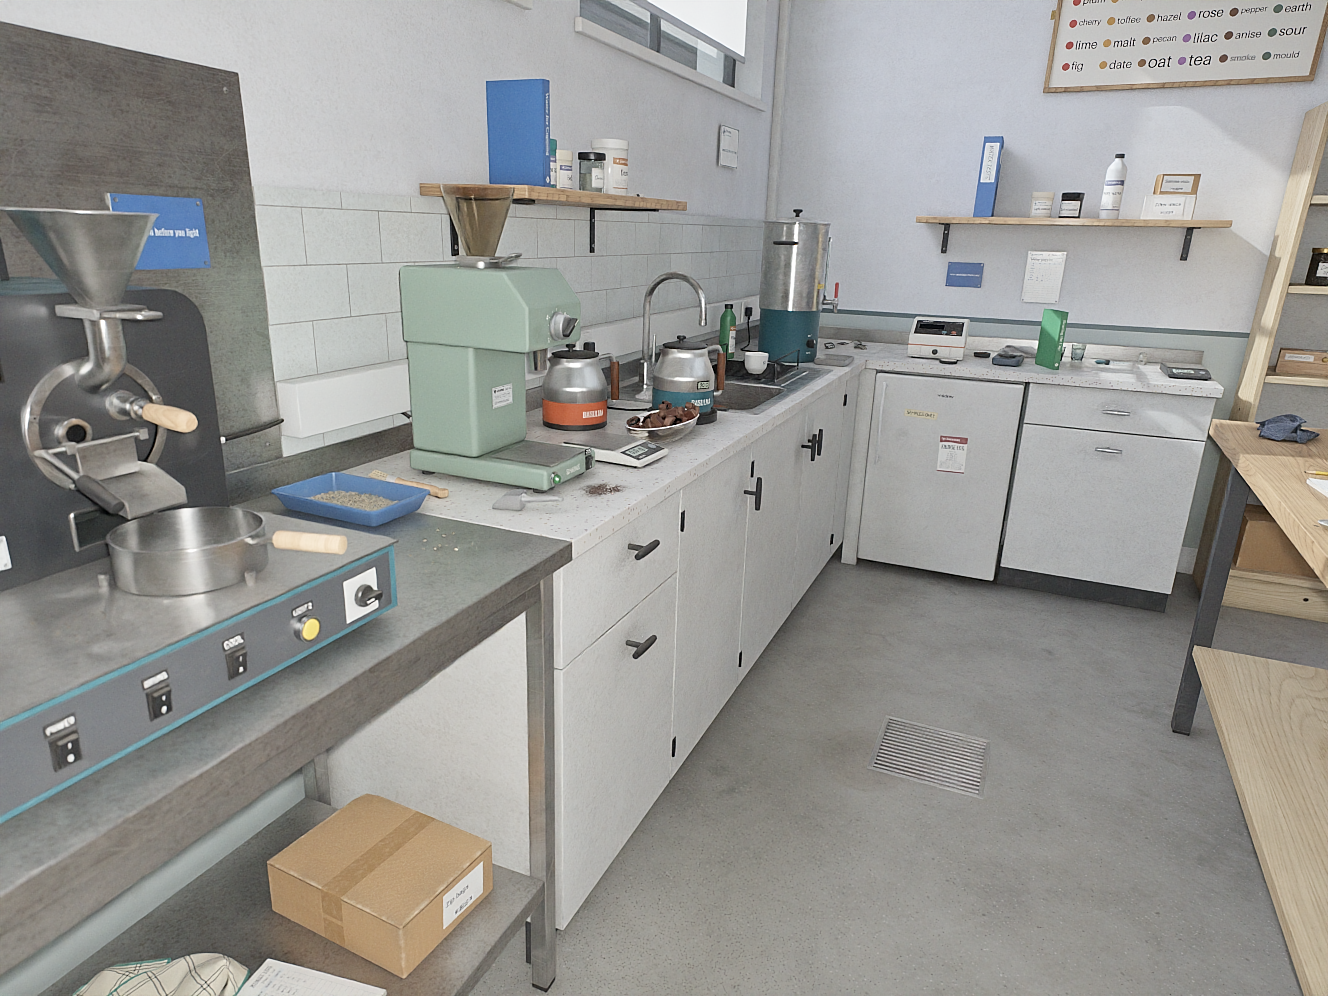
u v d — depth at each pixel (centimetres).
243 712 89.9
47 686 73.8
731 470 219.8
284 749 89.5
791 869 199.1
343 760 178.2
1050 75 355.0
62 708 73.8
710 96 323.6
